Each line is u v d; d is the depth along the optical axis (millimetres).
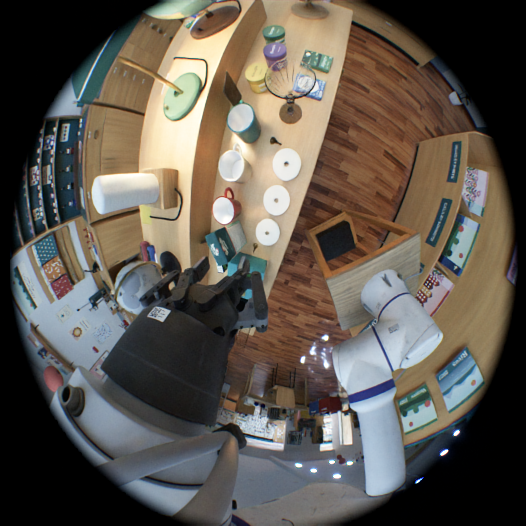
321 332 1721
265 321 94
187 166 283
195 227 391
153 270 325
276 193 371
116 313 1496
